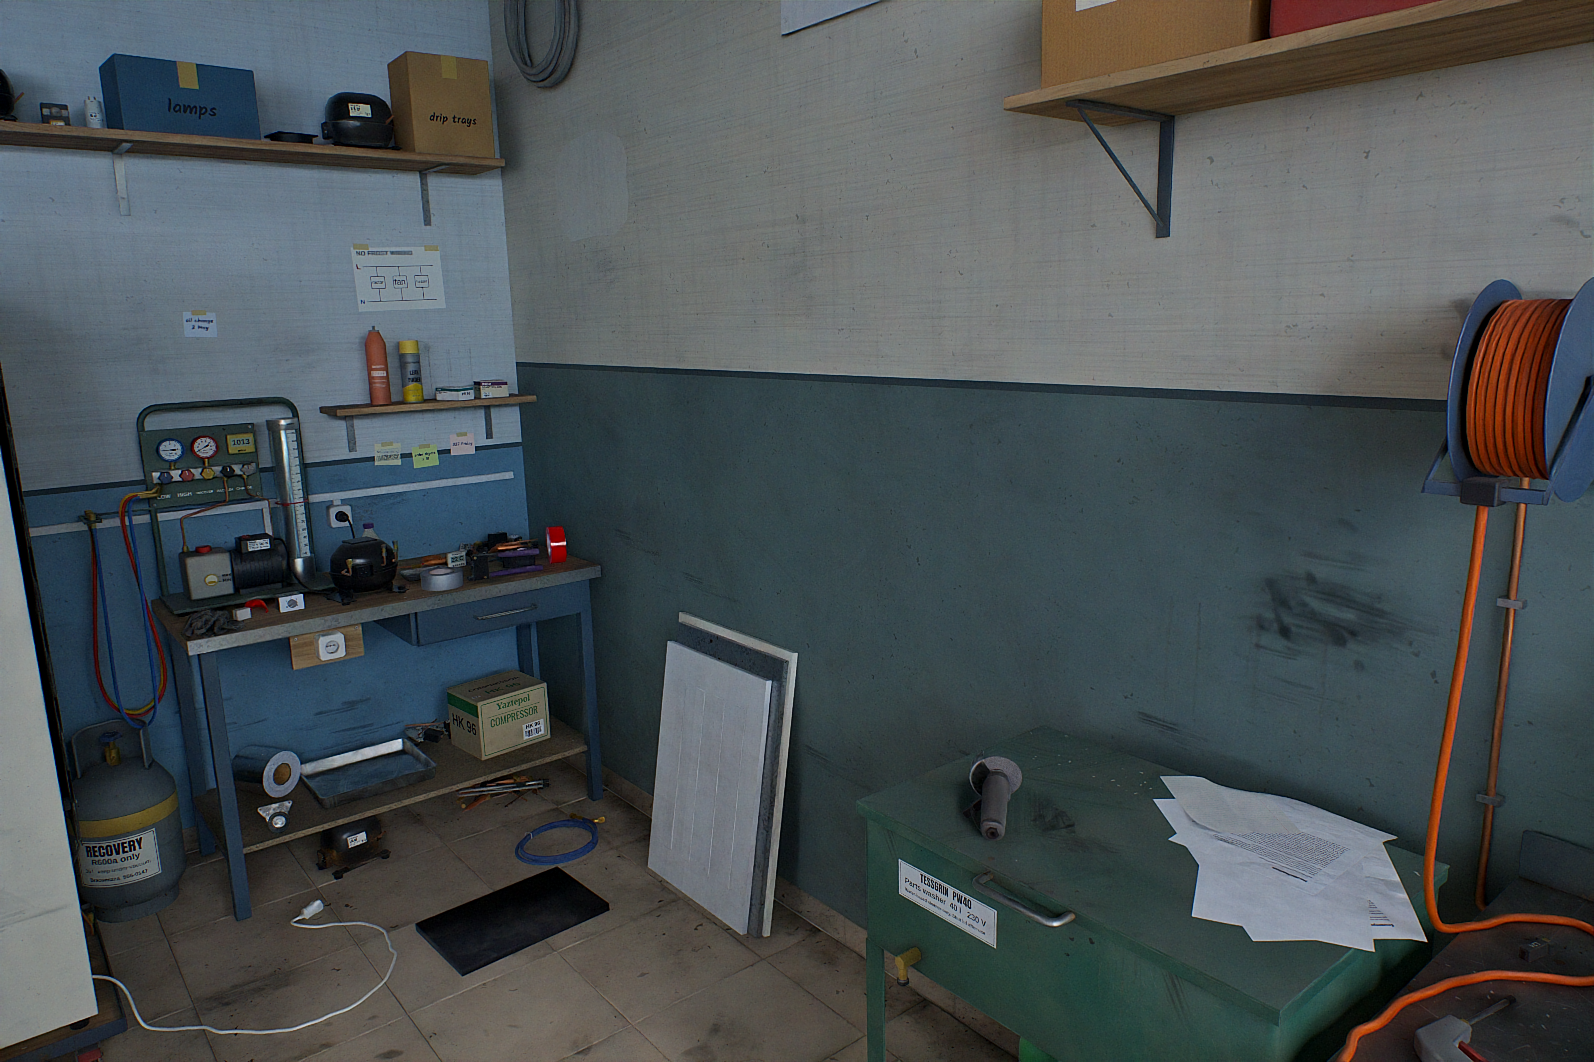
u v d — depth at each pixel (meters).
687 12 2.840
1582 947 1.367
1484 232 1.483
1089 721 2.139
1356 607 1.694
